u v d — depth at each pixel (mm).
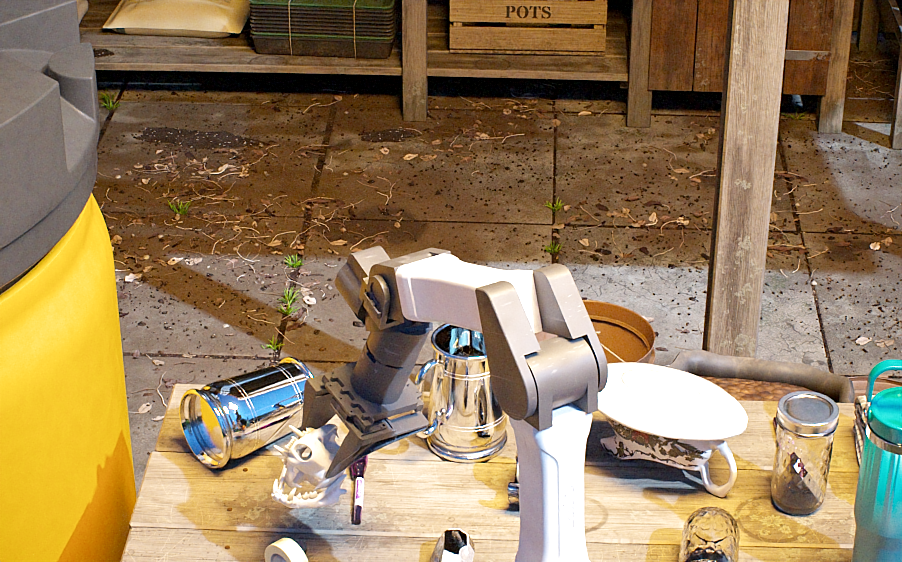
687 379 2308
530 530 1871
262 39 4992
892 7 4962
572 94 5145
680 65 4866
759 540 2226
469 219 4548
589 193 4655
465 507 2284
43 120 2253
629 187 4688
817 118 4963
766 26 2959
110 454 2590
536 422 1786
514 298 1785
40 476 2408
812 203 4616
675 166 4785
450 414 2334
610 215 4560
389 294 1978
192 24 5094
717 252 3160
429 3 5326
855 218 4552
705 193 4661
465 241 4454
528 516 1868
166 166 4774
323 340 4086
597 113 5057
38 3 2558
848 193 4662
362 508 2275
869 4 5334
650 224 4512
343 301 4224
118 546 2658
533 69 4944
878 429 2014
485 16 4970
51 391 2387
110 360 2563
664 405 2259
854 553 2117
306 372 2381
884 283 4291
